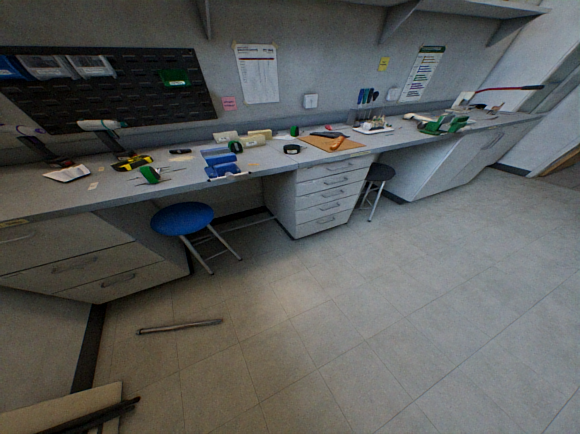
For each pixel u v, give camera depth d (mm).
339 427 740
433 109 1686
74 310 955
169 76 823
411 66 1281
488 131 1318
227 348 957
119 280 953
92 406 715
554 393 806
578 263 1325
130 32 699
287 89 1075
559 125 1969
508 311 1076
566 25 1261
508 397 799
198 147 986
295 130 1052
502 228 1622
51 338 804
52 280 777
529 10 1080
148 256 901
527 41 1413
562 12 1252
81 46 679
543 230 1594
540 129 2084
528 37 1402
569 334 980
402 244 1496
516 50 1472
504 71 1569
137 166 789
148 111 896
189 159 854
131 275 961
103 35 680
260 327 1033
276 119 1172
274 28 851
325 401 799
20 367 674
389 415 763
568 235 1542
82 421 623
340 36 978
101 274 867
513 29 1267
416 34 1127
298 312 1093
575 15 1221
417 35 1134
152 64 782
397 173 1779
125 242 777
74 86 743
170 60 790
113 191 635
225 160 604
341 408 781
